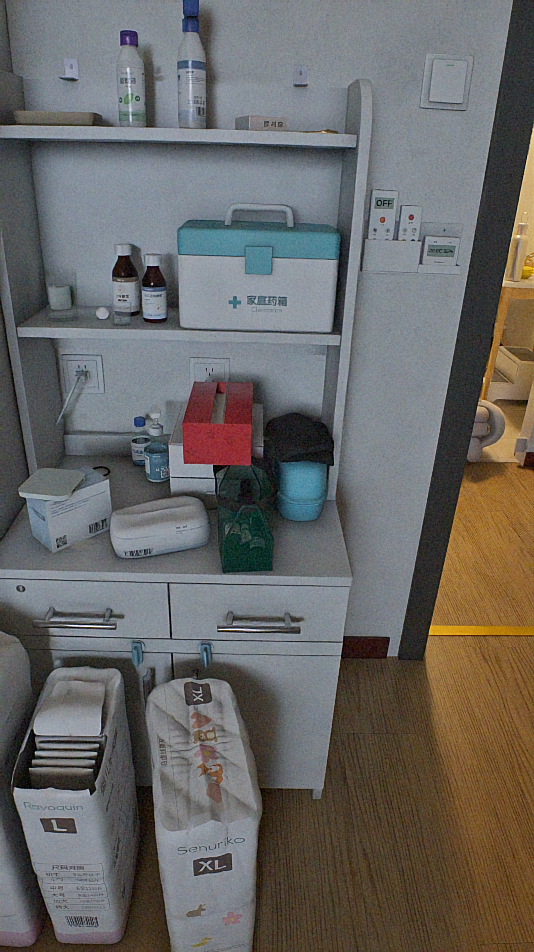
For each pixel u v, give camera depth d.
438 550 1.483
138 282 1.106
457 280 1.195
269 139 0.916
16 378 1.071
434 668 1.635
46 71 1.020
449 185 1.113
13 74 0.970
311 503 1.081
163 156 1.068
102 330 1.036
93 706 0.915
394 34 0.999
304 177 1.087
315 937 1.044
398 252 1.142
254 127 0.931
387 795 1.296
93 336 1.041
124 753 1.013
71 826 0.846
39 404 1.160
